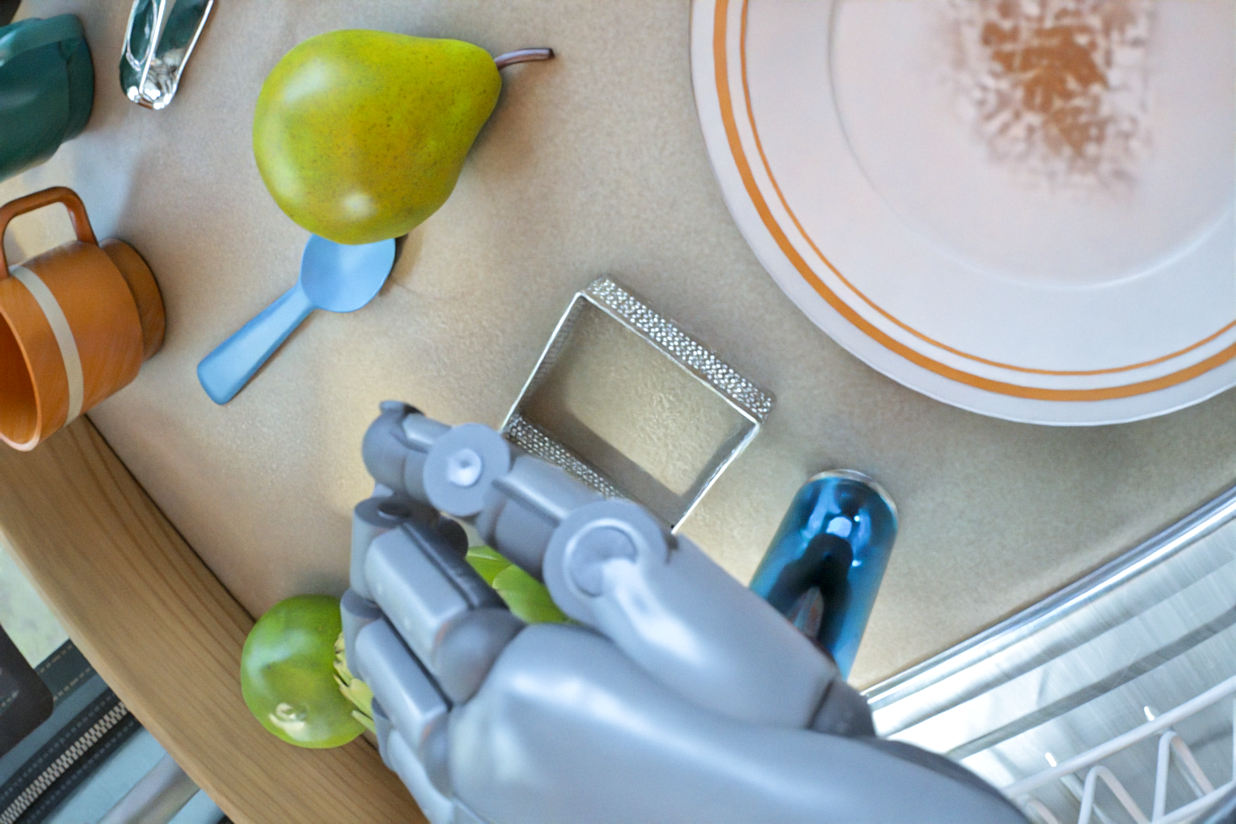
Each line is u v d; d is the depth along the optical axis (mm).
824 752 139
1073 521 288
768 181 268
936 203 262
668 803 139
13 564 2456
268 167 269
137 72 335
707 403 324
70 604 421
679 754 141
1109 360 251
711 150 270
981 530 303
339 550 436
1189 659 294
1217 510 265
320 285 362
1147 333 245
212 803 487
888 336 272
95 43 371
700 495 316
